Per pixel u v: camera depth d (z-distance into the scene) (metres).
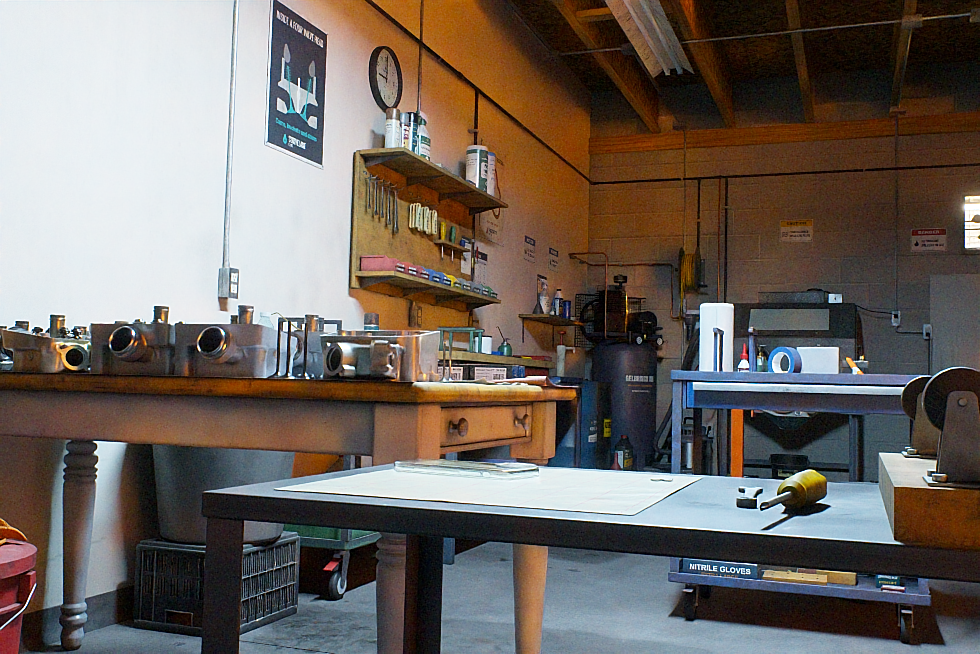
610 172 8.302
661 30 5.045
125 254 3.039
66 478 2.690
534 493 0.880
